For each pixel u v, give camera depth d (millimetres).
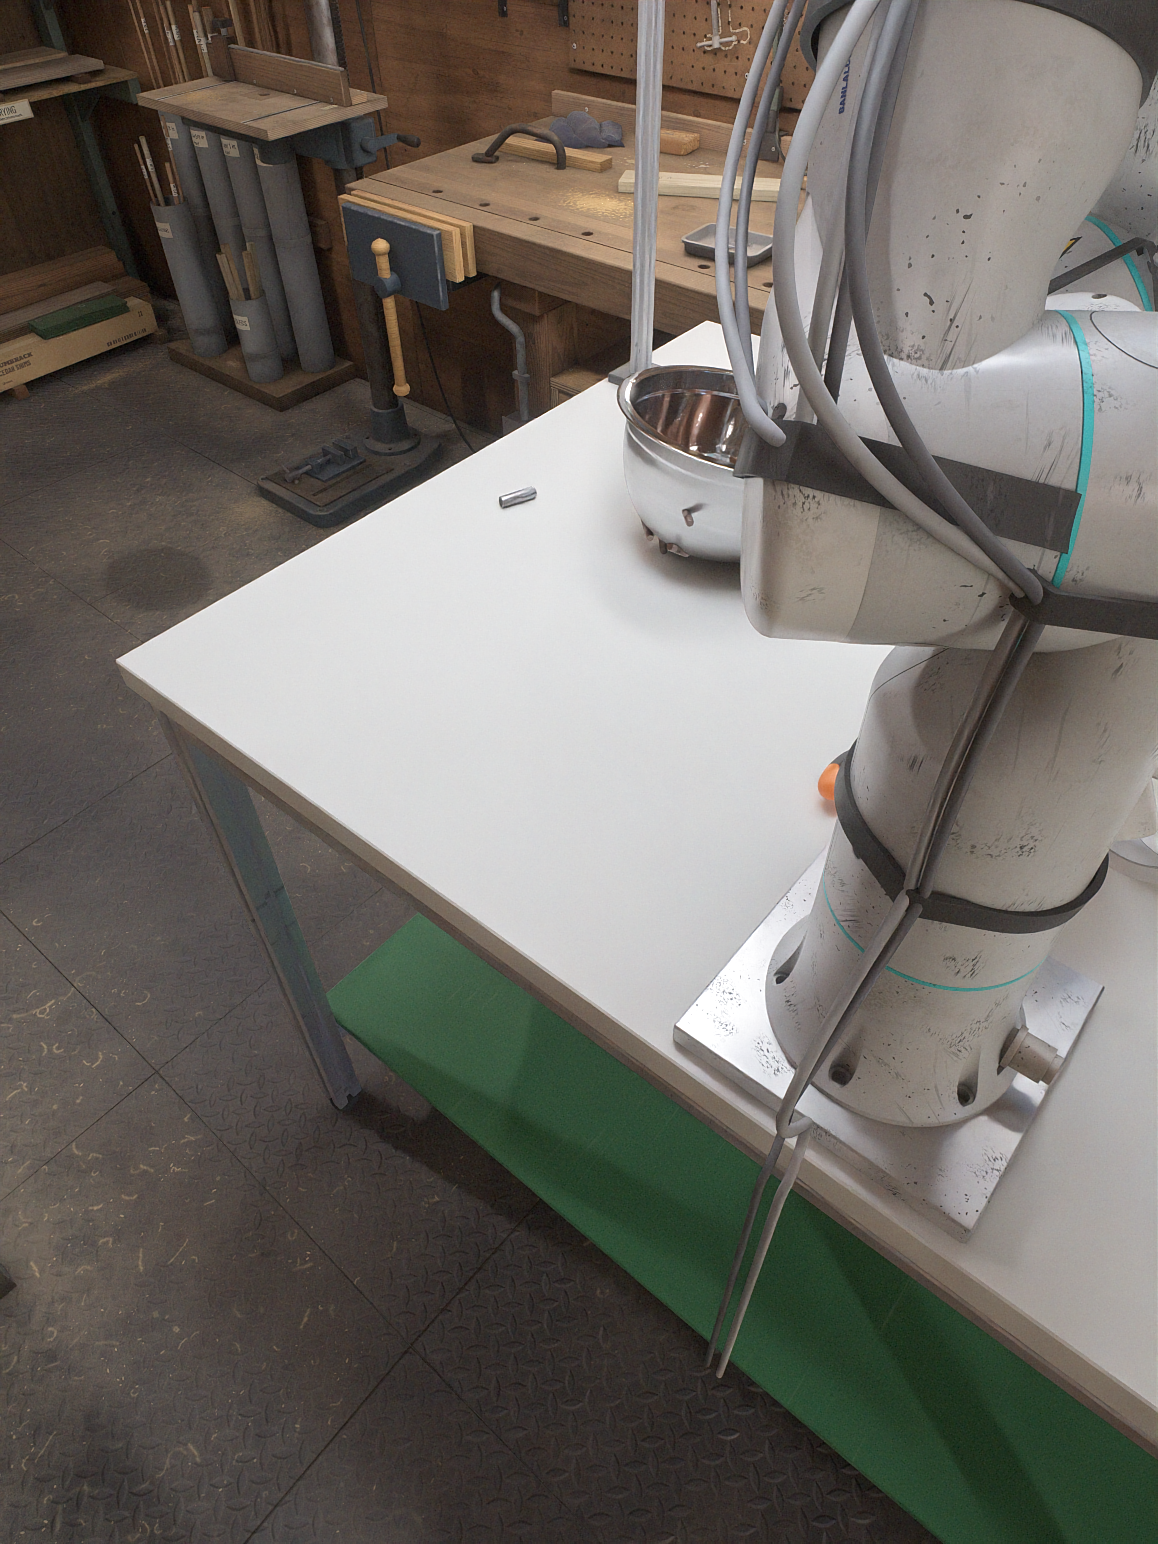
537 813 774
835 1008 453
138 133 3310
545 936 696
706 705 856
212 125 2114
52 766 2072
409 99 2488
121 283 3488
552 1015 1391
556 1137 1272
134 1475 1227
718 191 1776
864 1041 562
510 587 977
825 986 569
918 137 303
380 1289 1369
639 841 753
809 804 776
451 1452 1238
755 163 448
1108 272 516
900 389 317
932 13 294
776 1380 1082
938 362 317
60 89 2903
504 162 1954
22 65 2997
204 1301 1362
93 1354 1320
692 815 770
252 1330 1336
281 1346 1323
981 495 314
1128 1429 545
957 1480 1018
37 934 1783
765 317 360
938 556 328
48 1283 1381
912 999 520
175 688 883
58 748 2108
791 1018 608
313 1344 1324
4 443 3018
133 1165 1493
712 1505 1197
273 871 1141
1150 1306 529
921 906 455
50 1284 1380
